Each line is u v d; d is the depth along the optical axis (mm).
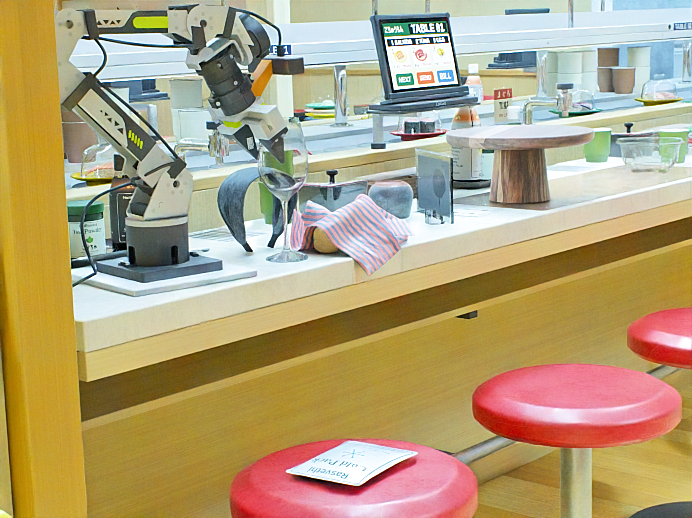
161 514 2493
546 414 2261
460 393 3163
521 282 3028
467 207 2742
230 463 2615
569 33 3592
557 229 2685
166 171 2054
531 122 3412
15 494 1820
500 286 2991
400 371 2986
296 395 2738
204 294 1986
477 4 5430
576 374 2470
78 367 1847
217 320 2011
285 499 1880
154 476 2471
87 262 2210
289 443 2736
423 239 2384
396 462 1979
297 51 2824
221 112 2190
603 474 3312
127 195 2300
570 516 2420
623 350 3717
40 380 1780
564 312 3471
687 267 3952
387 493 1890
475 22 3775
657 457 3425
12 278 1750
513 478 3302
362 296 2255
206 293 1989
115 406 2156
